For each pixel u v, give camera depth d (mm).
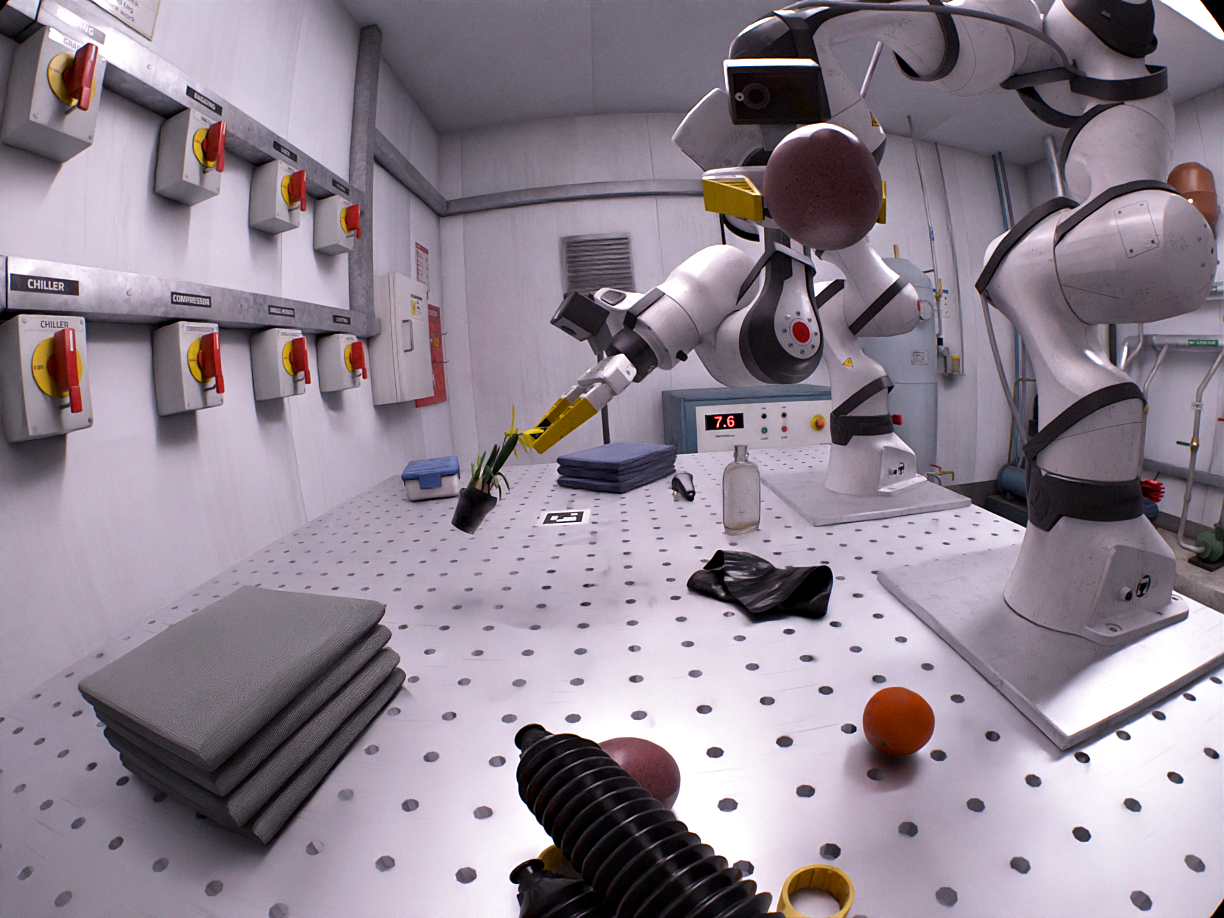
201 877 164
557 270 2824
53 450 485
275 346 1071
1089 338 316
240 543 1005
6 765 181
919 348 2347
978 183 2658
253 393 1094
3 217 342
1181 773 142
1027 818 172
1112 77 241
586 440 3016
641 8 1558
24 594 403
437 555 738
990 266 379
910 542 616
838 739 290
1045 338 327
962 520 665
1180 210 174
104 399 599
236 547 987
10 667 353
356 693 322
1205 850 95
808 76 249
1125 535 279
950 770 230
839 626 441
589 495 1042
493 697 384
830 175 167
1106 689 226
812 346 496
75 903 114
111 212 557
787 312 492
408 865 208
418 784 278
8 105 287
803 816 230
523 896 160
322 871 193
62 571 483
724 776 277
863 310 758
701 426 2261
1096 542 291
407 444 2235
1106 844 132
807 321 496
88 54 331
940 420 3004
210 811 191
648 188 2664
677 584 587
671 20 1648
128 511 653
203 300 799
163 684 224
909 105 2168
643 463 1080
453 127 2556
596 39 1796
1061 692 244
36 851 131
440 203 2536
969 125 2226
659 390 2964
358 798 257
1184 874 92
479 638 486
